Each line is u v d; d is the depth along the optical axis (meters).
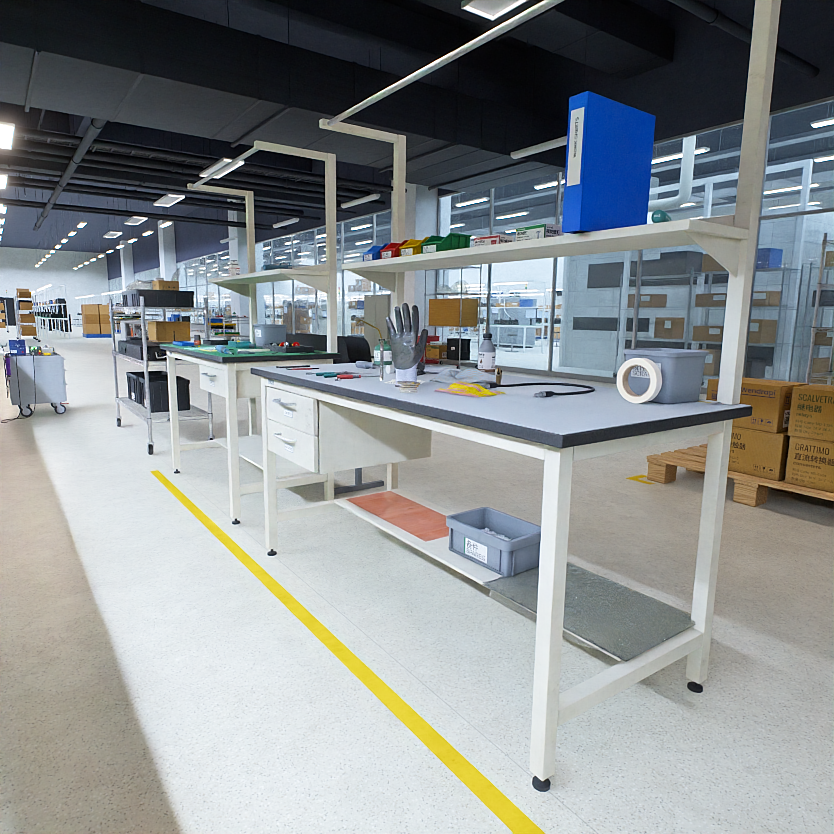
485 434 1.302
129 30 5.732
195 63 6.103
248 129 7.577
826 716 1.511
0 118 12.571
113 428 5.148
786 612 2.046
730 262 1.416
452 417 1.343
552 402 1.490
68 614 1.977
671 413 1.339
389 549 2.557
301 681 1.630
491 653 1.776
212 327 12.093
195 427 5.235
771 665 1.731
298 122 7.278
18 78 6.002
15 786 1.259
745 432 3.258
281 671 1.675
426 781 1.285
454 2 6.476
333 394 1.873
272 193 14.426
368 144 8.182
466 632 1.893
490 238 1.903
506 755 1.364
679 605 2.087
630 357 1.548
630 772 1.317
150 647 1.787
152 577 2.260
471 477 3.714
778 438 3.116
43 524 2.809
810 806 1.231
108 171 12.396
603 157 1.464
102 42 5.621
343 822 1.179
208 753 1.360
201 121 7.282
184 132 7.734
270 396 2.319
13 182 13.368
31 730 1.428
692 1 5.145
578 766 1.333
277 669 1.684
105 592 2.135
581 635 1.518
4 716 1.476
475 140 8.262
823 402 2.944
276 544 2.475
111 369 10.448
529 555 1.896
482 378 1.980
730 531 2.821
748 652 1.798
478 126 8.258
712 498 1.513
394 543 2.625
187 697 1.557
